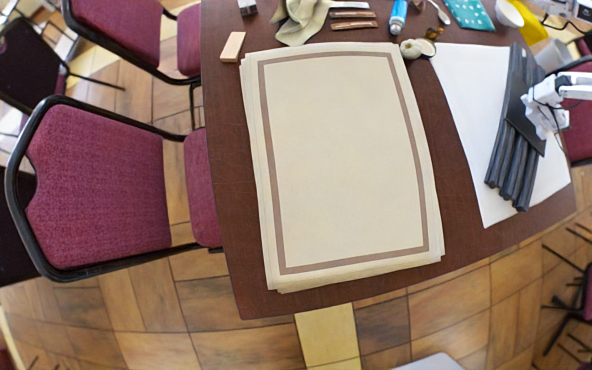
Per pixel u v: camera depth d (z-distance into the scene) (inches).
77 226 13.20
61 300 43.17
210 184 26.45
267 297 15.16
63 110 12.30
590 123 15.95
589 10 3.47
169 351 43.01
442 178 15.61
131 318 43.36
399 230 14.30
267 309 15.11
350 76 14.98
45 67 22.11
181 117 46.03
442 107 15.96
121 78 46.72
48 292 43.19
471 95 16.03
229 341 43.37
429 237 14.29
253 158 14.55
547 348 42.52
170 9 48.01
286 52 15.12
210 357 43.07
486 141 15.77
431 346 43.32
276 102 14.88
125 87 46.55
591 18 3.70
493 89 16.09
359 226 14.36
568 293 43.65
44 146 10.76
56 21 49.02
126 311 43.45
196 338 43.33
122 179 18.49
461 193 15.54
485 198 15.47
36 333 42.00
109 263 16.15
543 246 43.84
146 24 22.54
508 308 43.70
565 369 41.42
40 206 10.30
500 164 14.38
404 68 15.06
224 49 15.90
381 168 14.60
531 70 15.12
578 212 45.25
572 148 19.95
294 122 14.78
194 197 26.57
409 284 15.16
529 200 14.24
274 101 14.88
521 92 14.57
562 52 36.71
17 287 42.86
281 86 14.94
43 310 42.78
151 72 24.93
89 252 13.91
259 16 16.52
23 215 9.13
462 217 15.43
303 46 15.12
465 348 43.17
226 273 44.25
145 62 23.36
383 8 16.59
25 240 9.06
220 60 16.25
